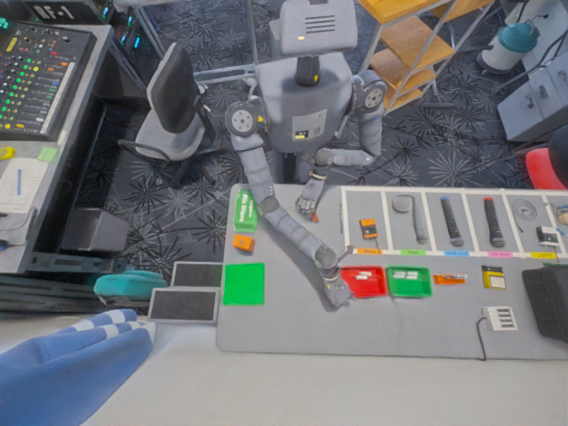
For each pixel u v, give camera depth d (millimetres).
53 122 1110
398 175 1897
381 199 1039
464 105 2128
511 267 942
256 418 479
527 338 859
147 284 1371
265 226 1000
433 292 912
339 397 572
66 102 1172
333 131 833
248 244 870
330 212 1020
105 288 1205
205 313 1199
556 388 644
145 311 1568
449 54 1701
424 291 904
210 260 1678
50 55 1227
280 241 979
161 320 1191
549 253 959
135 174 1904
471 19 2506
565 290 791
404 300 903
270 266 946
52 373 465
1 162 1093
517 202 1032
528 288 898
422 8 1146
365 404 542
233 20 2505
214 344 987
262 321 880
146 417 472
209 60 2315
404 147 1983
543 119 1670
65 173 1751
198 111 1190
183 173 1804
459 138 2012
